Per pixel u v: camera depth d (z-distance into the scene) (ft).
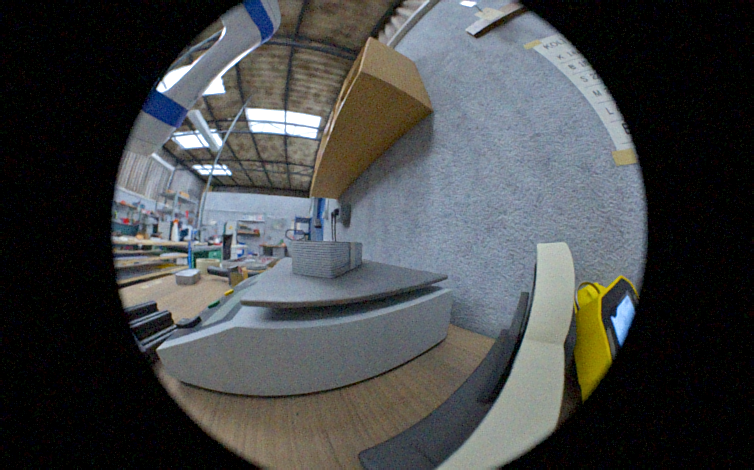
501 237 0.498
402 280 0.485
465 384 0.181
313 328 0.254
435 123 0.821
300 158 16.649
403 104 0.789
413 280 0.479
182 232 2.475
